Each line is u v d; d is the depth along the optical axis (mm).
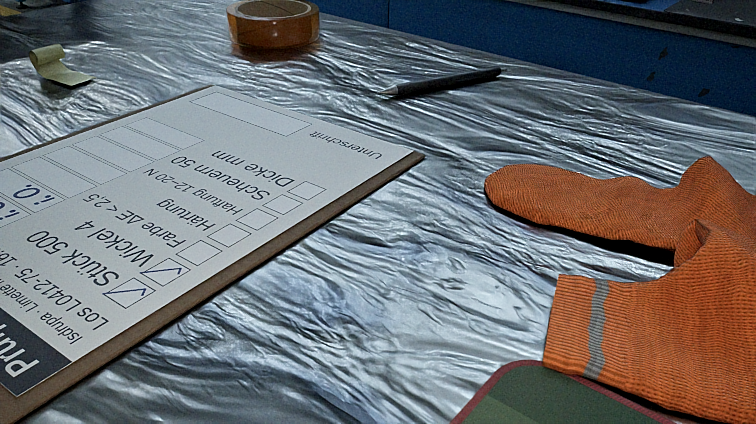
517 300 339
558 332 305
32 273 343
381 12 2285
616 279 357
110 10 805
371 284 348
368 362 298
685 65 1712
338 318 324
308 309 329
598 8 1773
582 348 296
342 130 506
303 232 385
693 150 499
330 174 444
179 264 352
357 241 382
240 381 286
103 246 365
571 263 368
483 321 324
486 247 380
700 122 546
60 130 504
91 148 470
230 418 269
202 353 301
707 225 334
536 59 1965
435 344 309
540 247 381
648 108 570
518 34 1969
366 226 397
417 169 462
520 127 529
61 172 438
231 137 491
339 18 800
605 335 306
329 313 327
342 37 730
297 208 405
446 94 588
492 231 395
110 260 354
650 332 308
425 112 551
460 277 355
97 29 735
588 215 398
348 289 343
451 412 274
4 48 670
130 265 351
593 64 1863
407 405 277
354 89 593
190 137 489
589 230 388
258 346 305
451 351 306
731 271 300
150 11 805
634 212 393
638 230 380
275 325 318
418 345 309
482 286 348
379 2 2273
